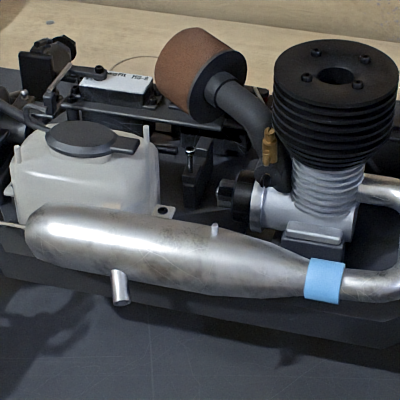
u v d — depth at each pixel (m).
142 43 0.871
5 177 0.563
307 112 0.459
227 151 0.594
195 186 0.552
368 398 0.560
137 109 0.587
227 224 0.553
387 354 0.586
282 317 0.507
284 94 0.463
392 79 0.462
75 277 0.531
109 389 0.567
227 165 0.594
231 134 0.586
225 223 0.553
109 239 0.484
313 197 0.497
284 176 0.508
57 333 0.601
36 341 0.596
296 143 0.472
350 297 0.470
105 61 0.848
